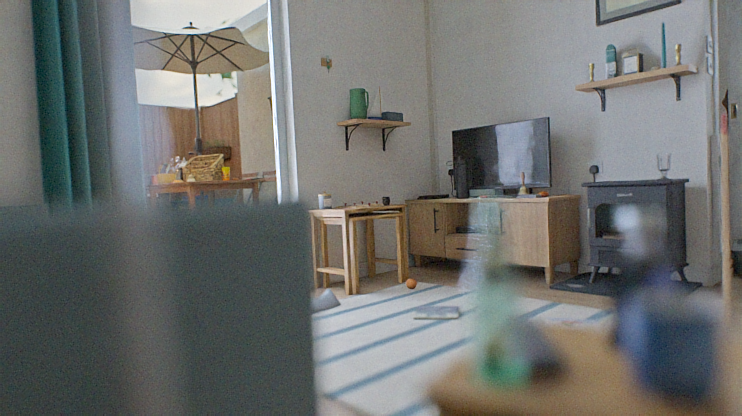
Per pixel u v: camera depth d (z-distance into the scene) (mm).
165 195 5977
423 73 3757
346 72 3245
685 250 2563
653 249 608
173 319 463
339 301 2598
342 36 3222
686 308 515
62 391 403
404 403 1367
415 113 3697
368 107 3376
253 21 5506
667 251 2416
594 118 2958
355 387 1492
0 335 375
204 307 484
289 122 3004
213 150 6131
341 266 3199
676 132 2641
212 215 493
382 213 3074
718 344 457
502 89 3413
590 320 2052
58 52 1998
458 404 522
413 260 3659
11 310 380
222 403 496
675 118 2640
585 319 2070
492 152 3229
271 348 534
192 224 477
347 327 2131
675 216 2445
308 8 3041
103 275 423
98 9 262
